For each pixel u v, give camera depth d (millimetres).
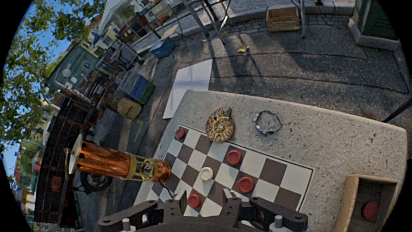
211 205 281
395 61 468
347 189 144
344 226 108
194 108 446
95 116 1685
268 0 1579
